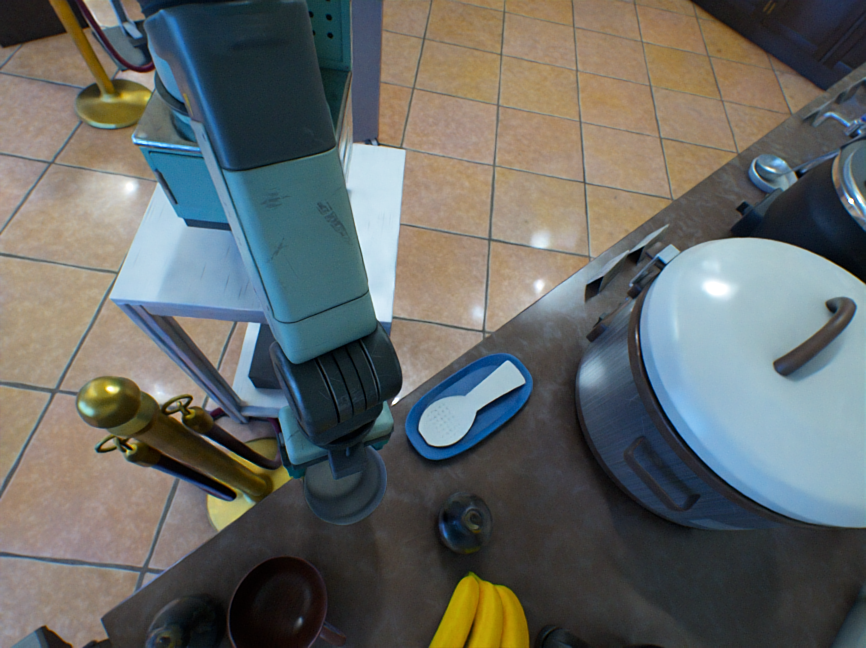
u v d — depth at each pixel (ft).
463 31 8.621
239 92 0.656
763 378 1.638
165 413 2.115
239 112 0.666
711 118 8.452
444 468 2.274
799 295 1.846
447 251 6.155
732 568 2.248
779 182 3.677
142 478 4.375
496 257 6.225
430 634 1.945
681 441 1.726
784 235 2.739
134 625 1.819
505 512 2.218
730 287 1.830
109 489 4.294
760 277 1.867
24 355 4.749
